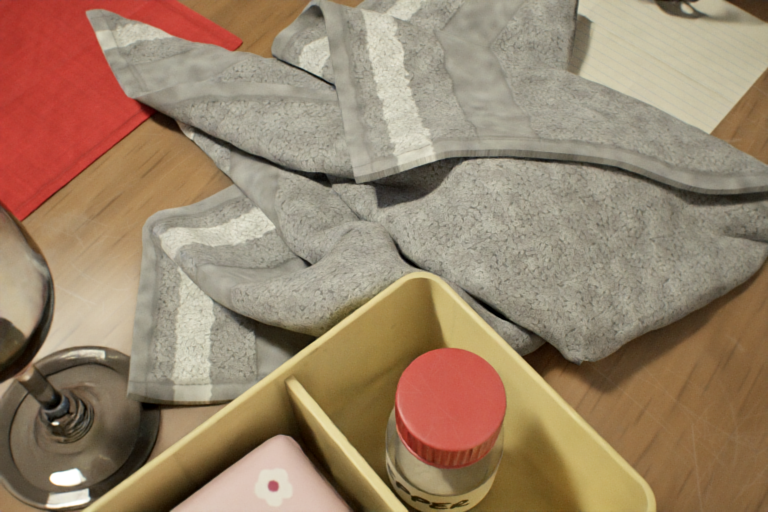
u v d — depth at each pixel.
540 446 0.321
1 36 0.487
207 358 0.372
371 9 0.485
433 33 0.429
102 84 0.465
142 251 0.401
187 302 0.388
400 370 0.367
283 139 0.395
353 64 0.416
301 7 0.498
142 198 0.424
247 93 0.412
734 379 0.368
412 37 0.425
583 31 0.485
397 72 0.416
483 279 0.341
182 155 0.439
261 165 0.410
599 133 0.382
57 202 0.423
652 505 0.265
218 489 0.279
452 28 0.466
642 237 0.370
